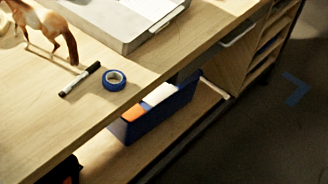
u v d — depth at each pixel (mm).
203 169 1928
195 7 1261
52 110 956
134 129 1641
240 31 1444
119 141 1725
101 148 1693
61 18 976
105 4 1211
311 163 2024
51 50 1075
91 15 1173
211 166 1943
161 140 1754
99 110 973
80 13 1173
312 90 2338
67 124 937
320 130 2162
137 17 1192
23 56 1050
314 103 2277
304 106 2254
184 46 1146
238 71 1884
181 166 1923
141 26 1170
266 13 1554
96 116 961
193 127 2073
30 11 976
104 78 1012
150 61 1094
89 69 1030
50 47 1081
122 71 1059
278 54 2143
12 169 852
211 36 1187
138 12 1205
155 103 1854
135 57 1096
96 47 1102
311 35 2645
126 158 1678
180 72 1239
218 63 1937
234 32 1403
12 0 969
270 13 1725
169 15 1137
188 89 1787
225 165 1956
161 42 1145
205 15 1243
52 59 1056
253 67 1906
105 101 992
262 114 2181
